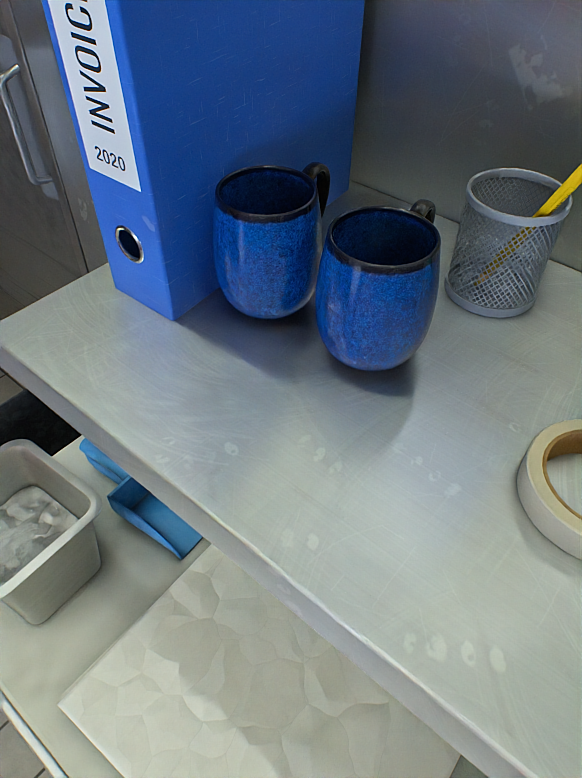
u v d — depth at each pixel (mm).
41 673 716
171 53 392
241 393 460
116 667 701
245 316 524
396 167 645
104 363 482
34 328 511
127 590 787
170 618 741
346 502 394
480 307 520
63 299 538
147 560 817
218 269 484
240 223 438
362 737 653
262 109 492
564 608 346
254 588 768
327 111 573
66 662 725
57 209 1345
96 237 1199
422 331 438
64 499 765
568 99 499
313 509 390
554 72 495
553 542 373
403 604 347
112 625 756
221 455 419
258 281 465
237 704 675
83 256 1285
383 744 649
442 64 551
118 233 490
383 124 626
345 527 381
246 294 478
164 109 407
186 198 464
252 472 410
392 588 353
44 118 1075
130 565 811
